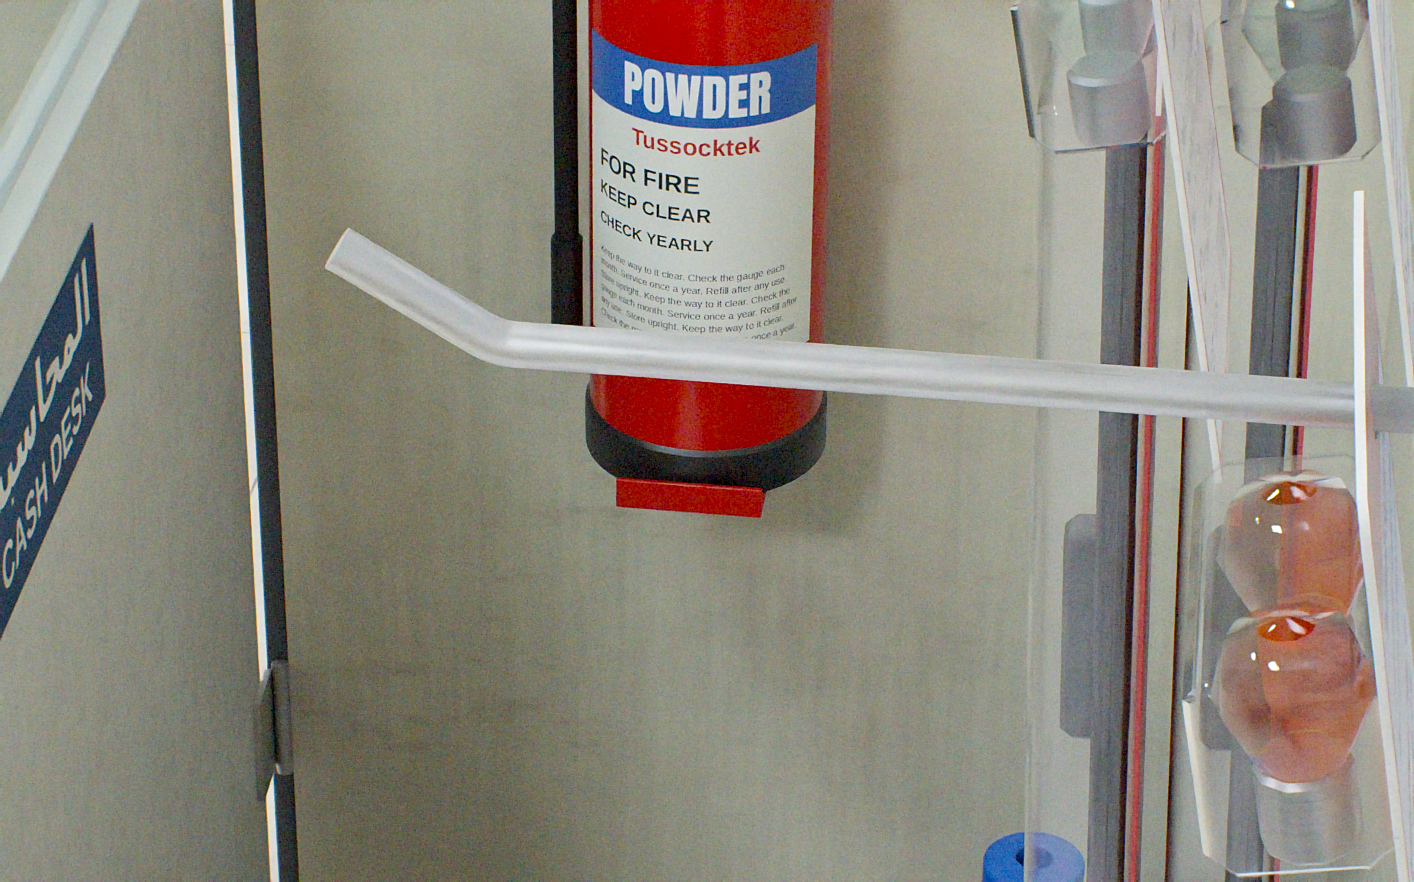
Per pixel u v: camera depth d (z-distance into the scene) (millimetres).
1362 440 484
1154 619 2762
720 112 2421
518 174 2651
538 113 2627
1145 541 946
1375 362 532
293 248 2700
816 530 2759
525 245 2677
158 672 2508
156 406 2458
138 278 2388
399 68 2623
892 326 2673
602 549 2789
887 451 2721
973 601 2772
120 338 2349
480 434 2754
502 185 2657
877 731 2836
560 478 2764
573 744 2874
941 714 2822
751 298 2490
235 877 2803
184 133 2493
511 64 2612
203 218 2565
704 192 2448
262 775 2856
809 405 2566
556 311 2565
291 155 2665
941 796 2857
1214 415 513
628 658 2831
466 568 2810
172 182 2466
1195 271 682
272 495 2800
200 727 2648
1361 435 485
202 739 2657
